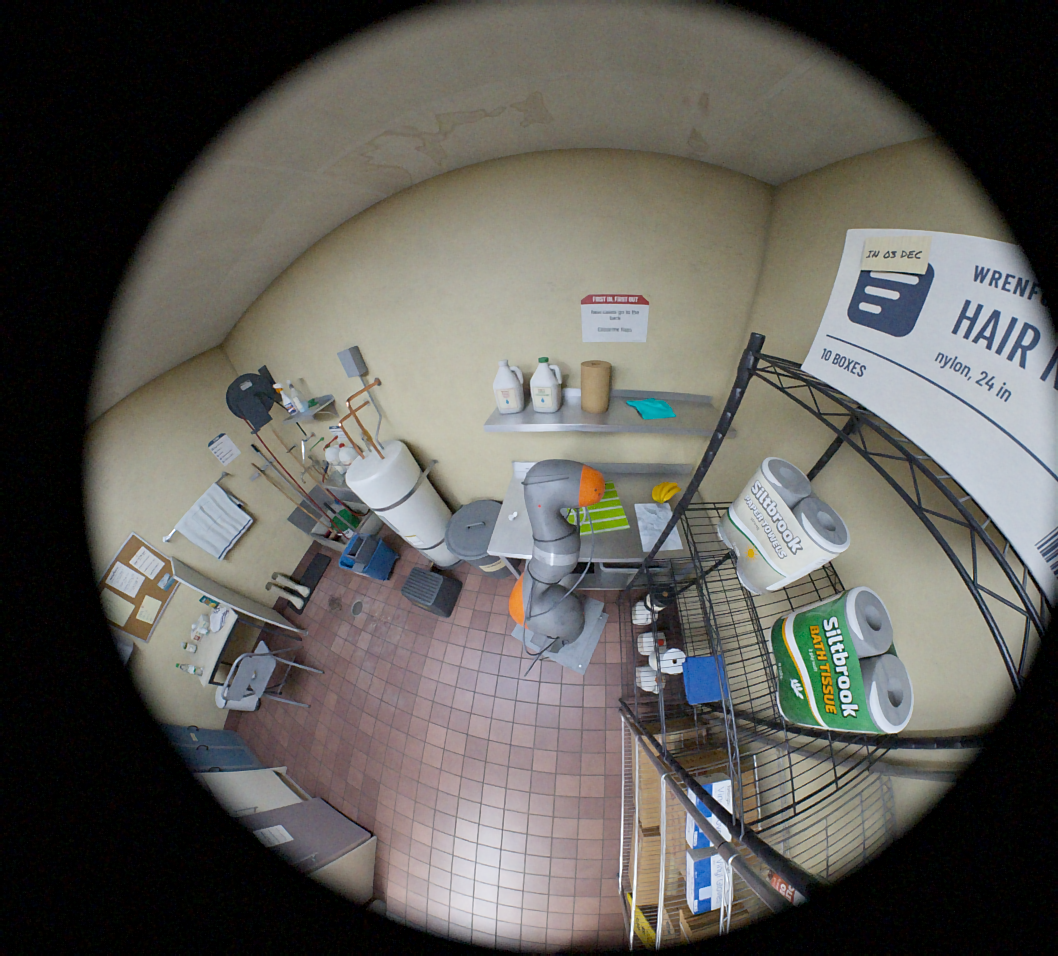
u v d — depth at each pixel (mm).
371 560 1321
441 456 1339
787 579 276
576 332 806
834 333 146
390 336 768
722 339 763
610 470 1343
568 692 1034
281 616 888
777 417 612
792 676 187
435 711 838
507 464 1367
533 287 679
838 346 146
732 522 417
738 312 670
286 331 606
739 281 582
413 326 751
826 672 137
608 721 882
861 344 117
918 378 67
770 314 555
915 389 72
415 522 1228
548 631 510
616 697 999
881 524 247
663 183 381
